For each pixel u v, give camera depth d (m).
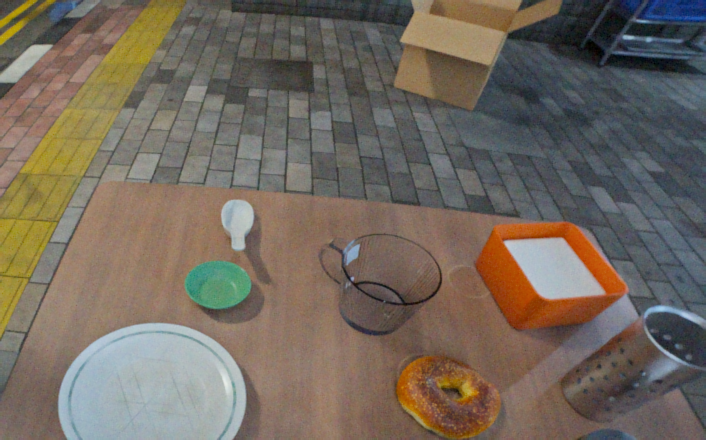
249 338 0.521
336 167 1.958
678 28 2.873
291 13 3.246
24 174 1.944
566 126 2.267
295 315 0.541
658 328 0.399
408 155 2.025
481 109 2.343
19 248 1.651
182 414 0.458
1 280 1.550
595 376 0.420
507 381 0.479
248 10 3.272
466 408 0.432
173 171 1.934
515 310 0.510
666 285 1.525
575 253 0.546
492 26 2.305
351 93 2.412
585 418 0.447
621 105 2.465
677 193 1.896
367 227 0.637
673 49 2.787
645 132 2.262
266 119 2.214
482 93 2.475
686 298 1.484
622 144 2.167
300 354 0.507
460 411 0.429
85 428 0.437
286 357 0.504
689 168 2.032
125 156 2.011
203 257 0.601
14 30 3.158
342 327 0.529
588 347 0.505
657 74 2.788
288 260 0.597
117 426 0.449
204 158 1.991
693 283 1.531
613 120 2.336
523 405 0.460
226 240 0.620
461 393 0.465
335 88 2.443
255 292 0.563
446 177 1.924
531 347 0.507
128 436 0.443
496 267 0.539
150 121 2.207
